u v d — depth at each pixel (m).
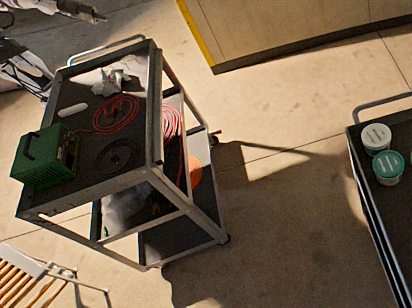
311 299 1.722
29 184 1.089
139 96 1.408
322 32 2.769
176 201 1.362
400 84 2.573
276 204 2.032
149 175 1.188
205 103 2.515
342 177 2.132
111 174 1.174
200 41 2.406
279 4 2.433
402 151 1.262
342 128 2.347
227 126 2.380
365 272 1.802
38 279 1.348
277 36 2.642
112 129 1.302
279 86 2.591
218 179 2.134
